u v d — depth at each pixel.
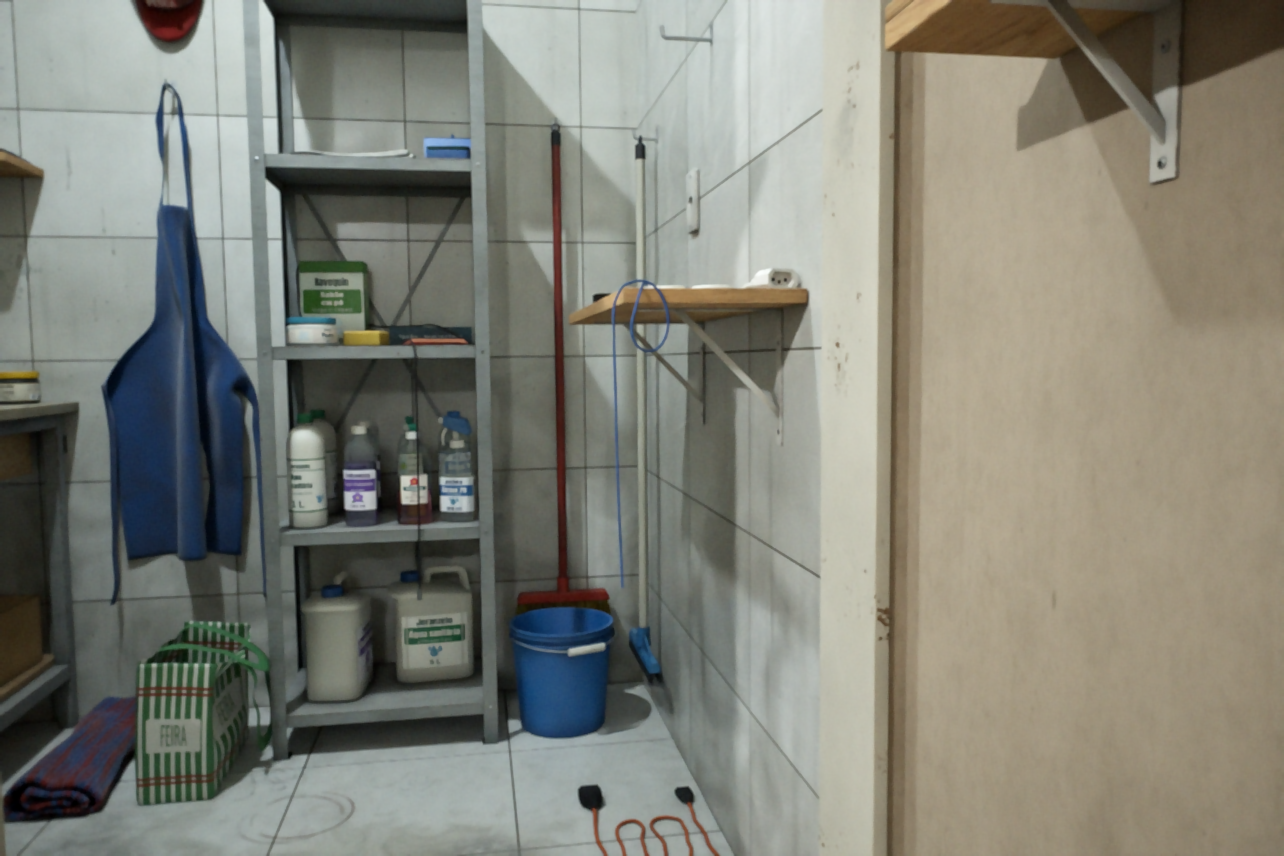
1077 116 0.704
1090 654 0.703
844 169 1.044
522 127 2.488
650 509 2.471
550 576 2.587
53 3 2.282
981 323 0.843
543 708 2.249
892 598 1.000
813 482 1.272
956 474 0.893
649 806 1.908
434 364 2.494
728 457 1.697
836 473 1.088
